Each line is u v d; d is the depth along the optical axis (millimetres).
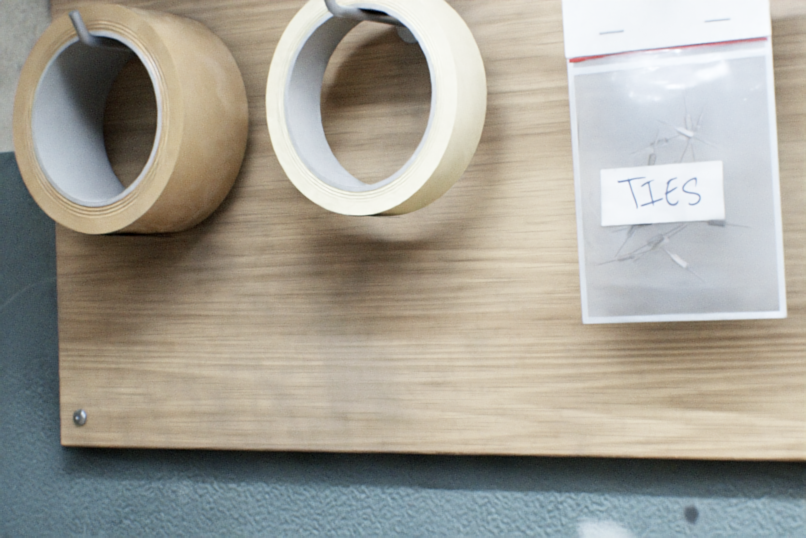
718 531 885
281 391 996
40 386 1099
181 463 1046
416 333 954
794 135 853
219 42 1001
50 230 1095
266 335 1001
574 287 909
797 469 866
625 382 896
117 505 1069
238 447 1011
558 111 914
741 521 880
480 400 935
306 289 988
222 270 1016
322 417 983
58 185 999
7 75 1112
